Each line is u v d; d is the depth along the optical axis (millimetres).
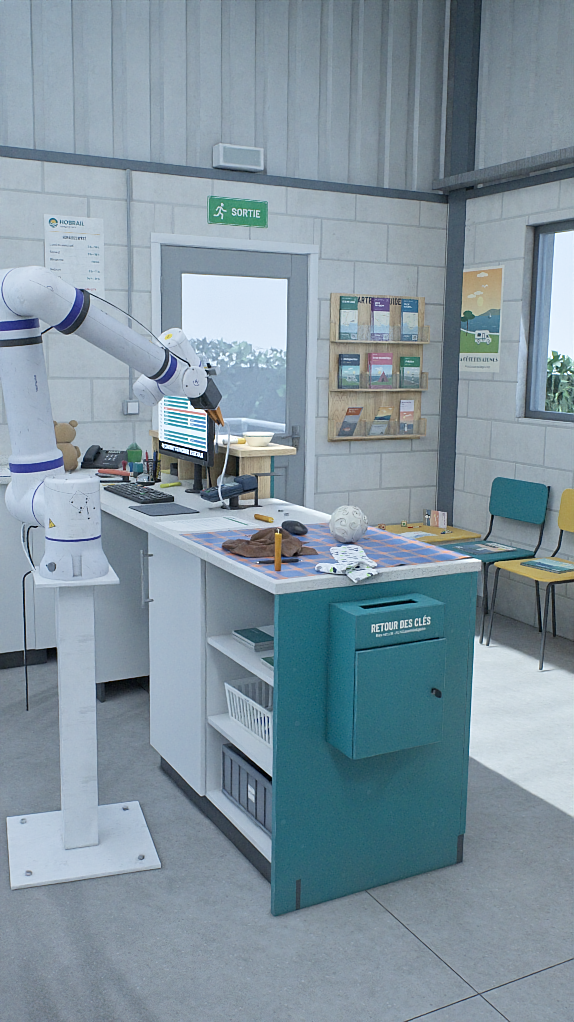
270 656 2810
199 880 2760
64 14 4687
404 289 5782
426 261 5825
